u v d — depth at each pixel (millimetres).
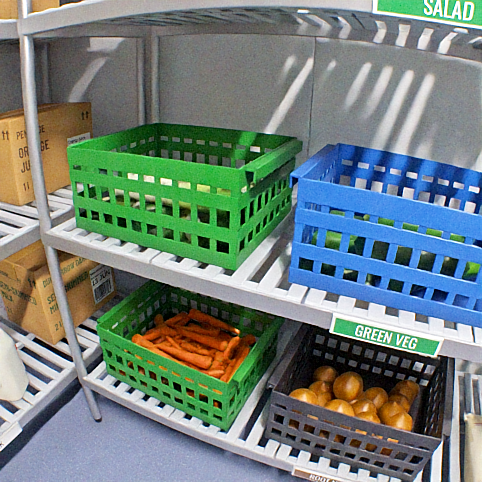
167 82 1031
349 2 364
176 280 642
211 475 912
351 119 876
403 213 478
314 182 516
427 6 326
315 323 563
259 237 700
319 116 905
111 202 685
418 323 508
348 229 522
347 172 782
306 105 907
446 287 489
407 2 333
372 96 831
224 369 924
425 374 882
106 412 1086
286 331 1158
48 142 897
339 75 842
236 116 994
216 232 610
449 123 776
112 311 944
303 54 854
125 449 969
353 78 831
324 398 848
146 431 1036
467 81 716
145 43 956
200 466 938
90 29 760
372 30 698
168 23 827
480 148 764
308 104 904
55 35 676
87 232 759
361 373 975
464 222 444
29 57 591
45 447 931
